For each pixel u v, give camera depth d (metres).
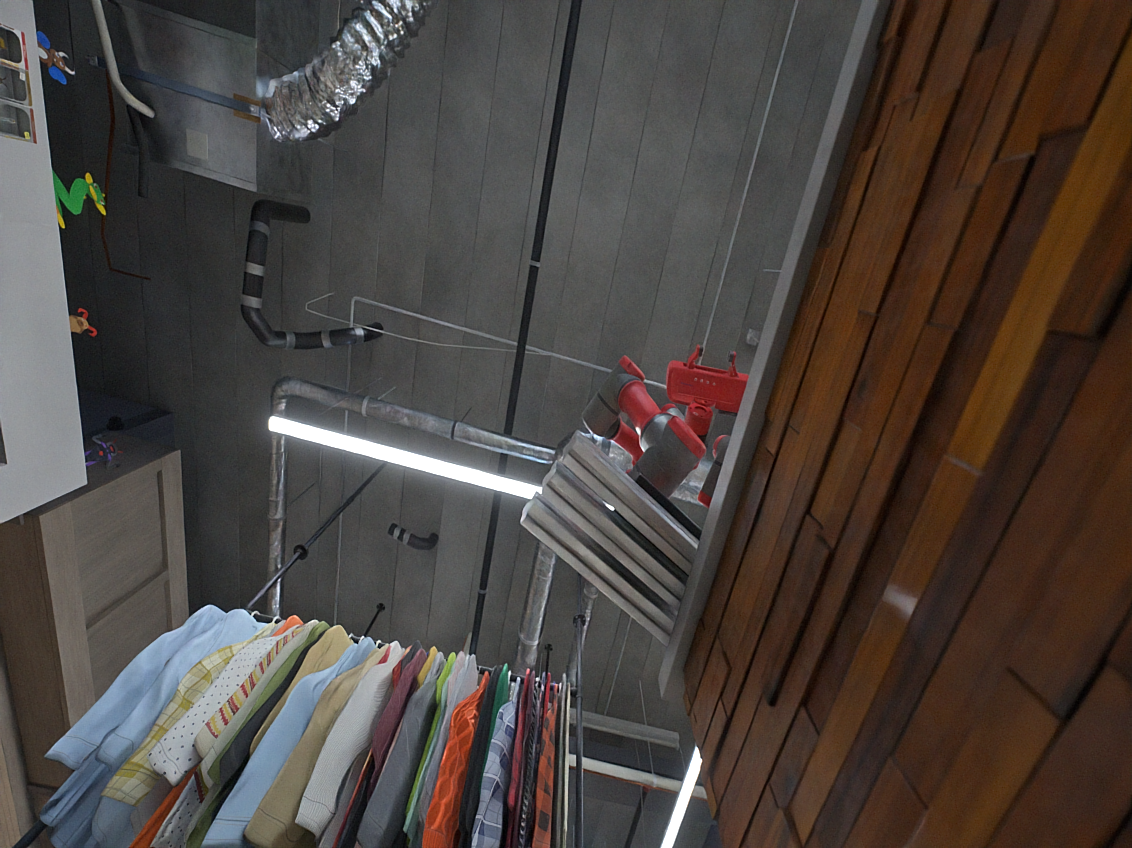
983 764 0.245
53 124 3.300
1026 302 0.269
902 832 0.286
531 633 3.489
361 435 3.935
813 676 0.398
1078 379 0.235
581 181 3.373
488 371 3.771
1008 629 0.247
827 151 0.502
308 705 1.651
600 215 3.436
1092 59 0.256
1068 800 0.206
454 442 3.945
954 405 0.309
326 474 4.039
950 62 0.366
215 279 3.588
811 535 0.435
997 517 0.263
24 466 2.227
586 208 3.424
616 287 3.579
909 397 0.342
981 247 0.307
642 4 3.073
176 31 2.332
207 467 4.030
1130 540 0.200
